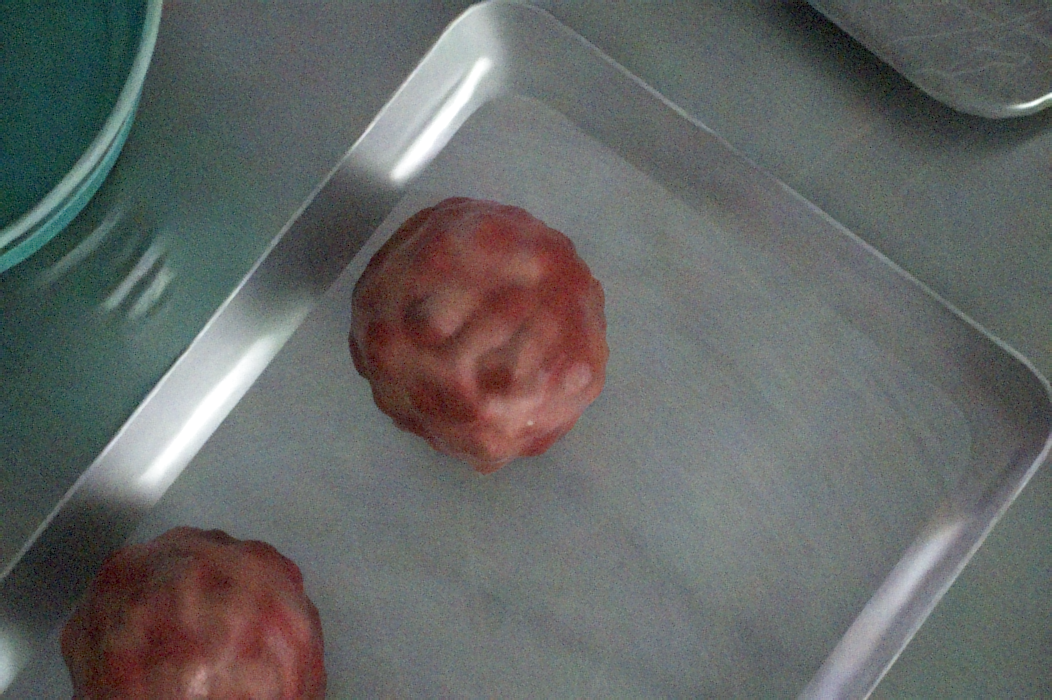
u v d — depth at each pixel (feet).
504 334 1.441
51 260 1.599
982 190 1.591
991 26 1.552
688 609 1.536
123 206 1.605
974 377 1.551
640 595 1.539
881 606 1.530
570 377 1.465
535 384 1.449
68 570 1.545
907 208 1.590
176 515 1.558
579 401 1.480
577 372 1.465
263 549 1.446
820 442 1.556
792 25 1.618
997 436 1.549
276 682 1.417
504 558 1.546
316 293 1.584
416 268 1.450
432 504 1.554
